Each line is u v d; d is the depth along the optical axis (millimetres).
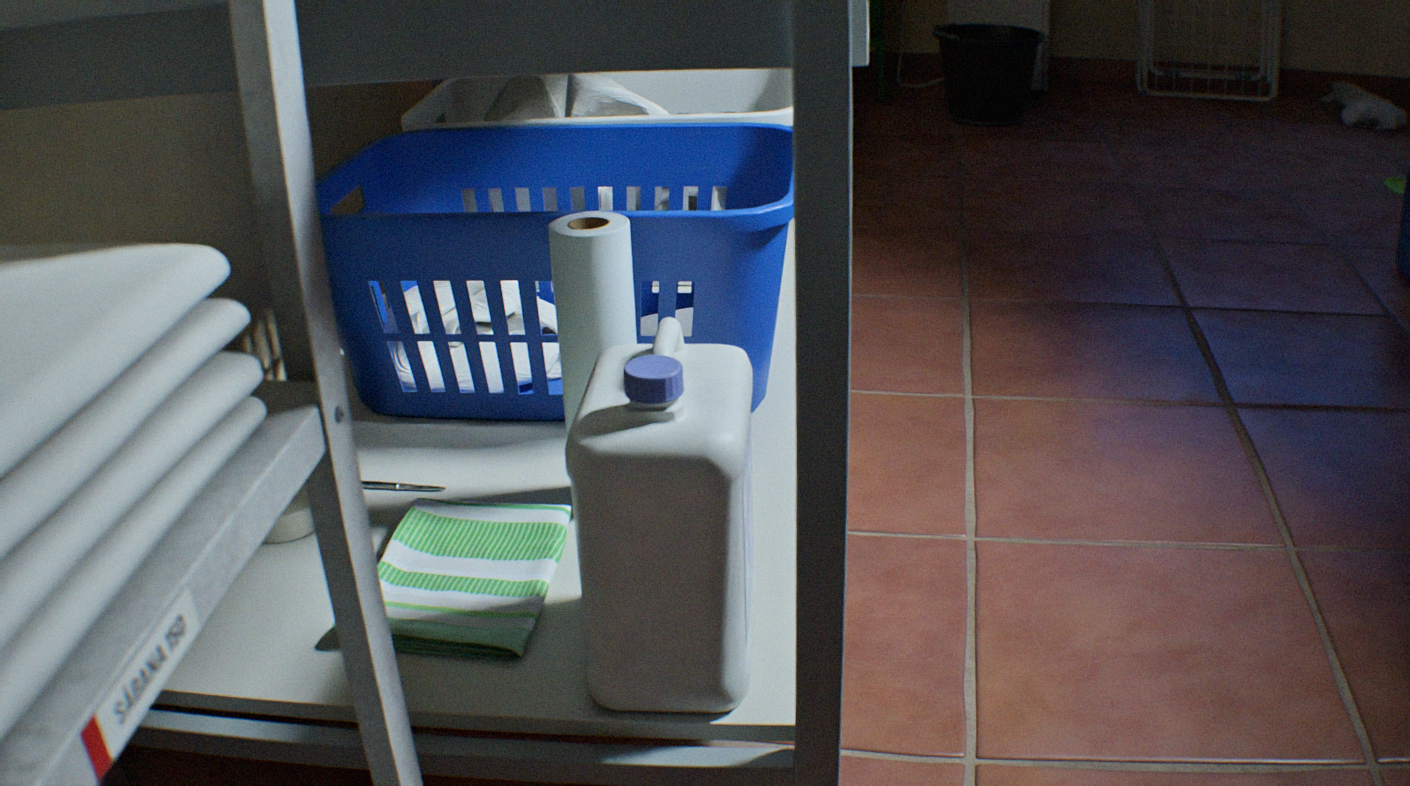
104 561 460
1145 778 1135
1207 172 3104
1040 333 2161
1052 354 2076
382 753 779
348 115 1904
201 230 1419
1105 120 3646
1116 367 2018
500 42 776
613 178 1694
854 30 761
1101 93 4008
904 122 3651
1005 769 1166
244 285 1541
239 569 540
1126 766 1157
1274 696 1228
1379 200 2868
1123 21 4057
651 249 1330
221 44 788
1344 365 1985
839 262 764
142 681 446
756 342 1406
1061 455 1751
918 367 2048
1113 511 1602
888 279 2433
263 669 1032
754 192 1673
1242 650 1307
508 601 1111
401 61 786
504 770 959
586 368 1194
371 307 1405
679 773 946
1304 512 1565
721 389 948
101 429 456
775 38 763
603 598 931
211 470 551
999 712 1247
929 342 2142
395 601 1111
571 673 1026
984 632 1377
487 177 1713
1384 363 1985
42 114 1075
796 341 788
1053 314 2240
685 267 1337
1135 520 1578
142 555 485
